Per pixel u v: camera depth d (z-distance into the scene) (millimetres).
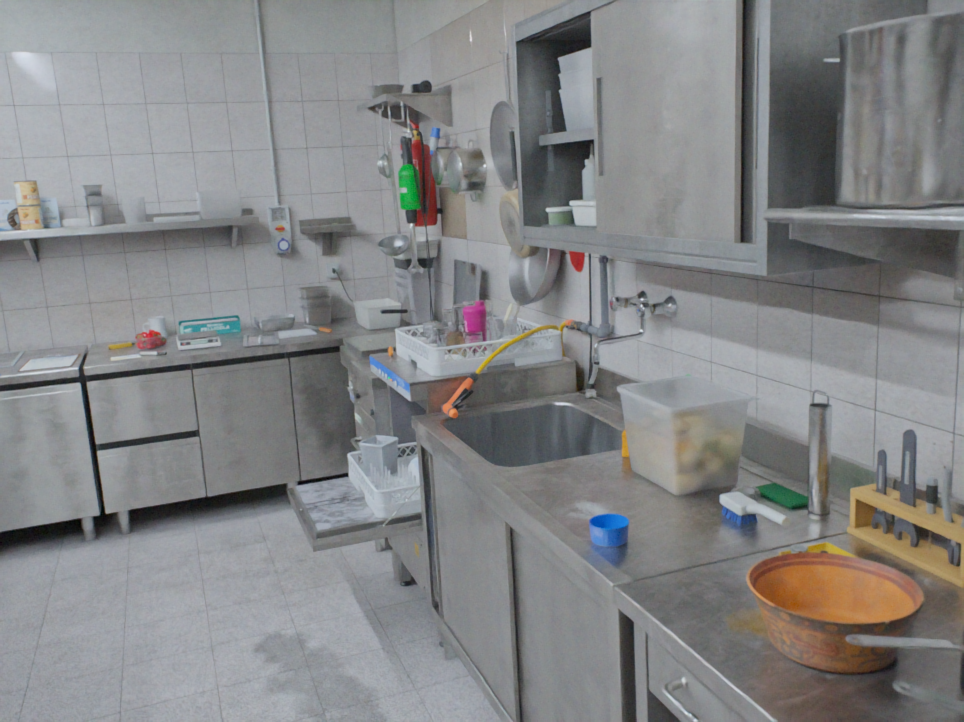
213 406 4370
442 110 4308
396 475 3439
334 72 4978
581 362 3306
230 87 4802
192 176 4809
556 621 2092
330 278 5163
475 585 2591
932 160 1362
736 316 2383
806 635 1352
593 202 2446
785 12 1605
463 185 3979
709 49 1784
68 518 4223
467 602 2689
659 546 1862
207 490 4429
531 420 3061
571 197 2795
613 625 1738
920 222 1294
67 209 4626
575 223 2583
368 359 3900
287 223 4985
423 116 4761
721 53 1749
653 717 1699
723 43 1740
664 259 2015
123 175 4691
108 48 4570
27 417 4088
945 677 1348
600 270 2985
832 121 1680
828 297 2050
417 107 4263
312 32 4902
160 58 4660
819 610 1536
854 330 1986
